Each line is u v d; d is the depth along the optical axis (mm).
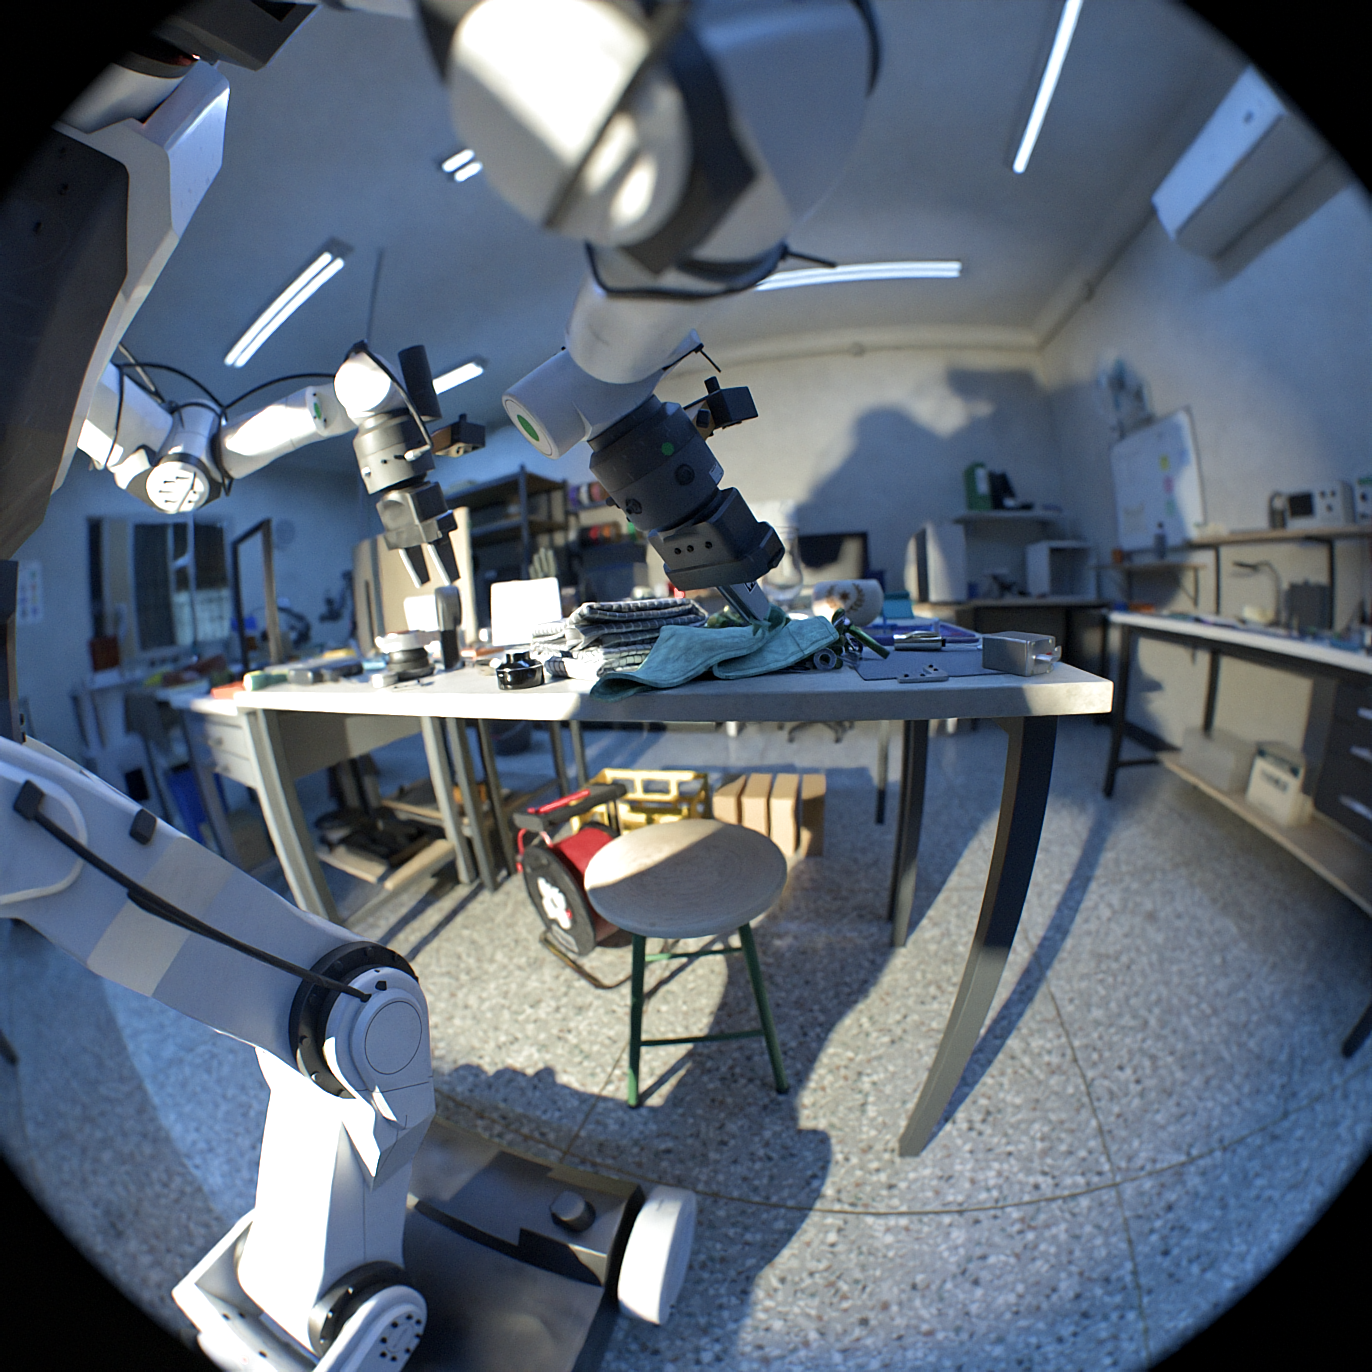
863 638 453
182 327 1131
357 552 1564
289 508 3351
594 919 909
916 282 1955
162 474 274
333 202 945
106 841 110
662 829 798
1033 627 2671
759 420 2991
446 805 1301
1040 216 1152
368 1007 243
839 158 88
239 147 461
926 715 320
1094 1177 267
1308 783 551
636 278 139
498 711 437
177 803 1381
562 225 93
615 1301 228
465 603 1422
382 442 414
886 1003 792
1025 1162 353
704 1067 700
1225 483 976
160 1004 546
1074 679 289
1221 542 977
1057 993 667
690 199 78
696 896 595
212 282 994
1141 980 590
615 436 311
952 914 1026
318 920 293
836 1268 282
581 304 185
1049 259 1436
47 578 1252
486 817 1510
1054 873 1065
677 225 88
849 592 745
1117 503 1812
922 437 2681
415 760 2711
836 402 2808
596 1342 163
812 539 2753
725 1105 609
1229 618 904
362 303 1671
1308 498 514
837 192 1330
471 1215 283
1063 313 1794
